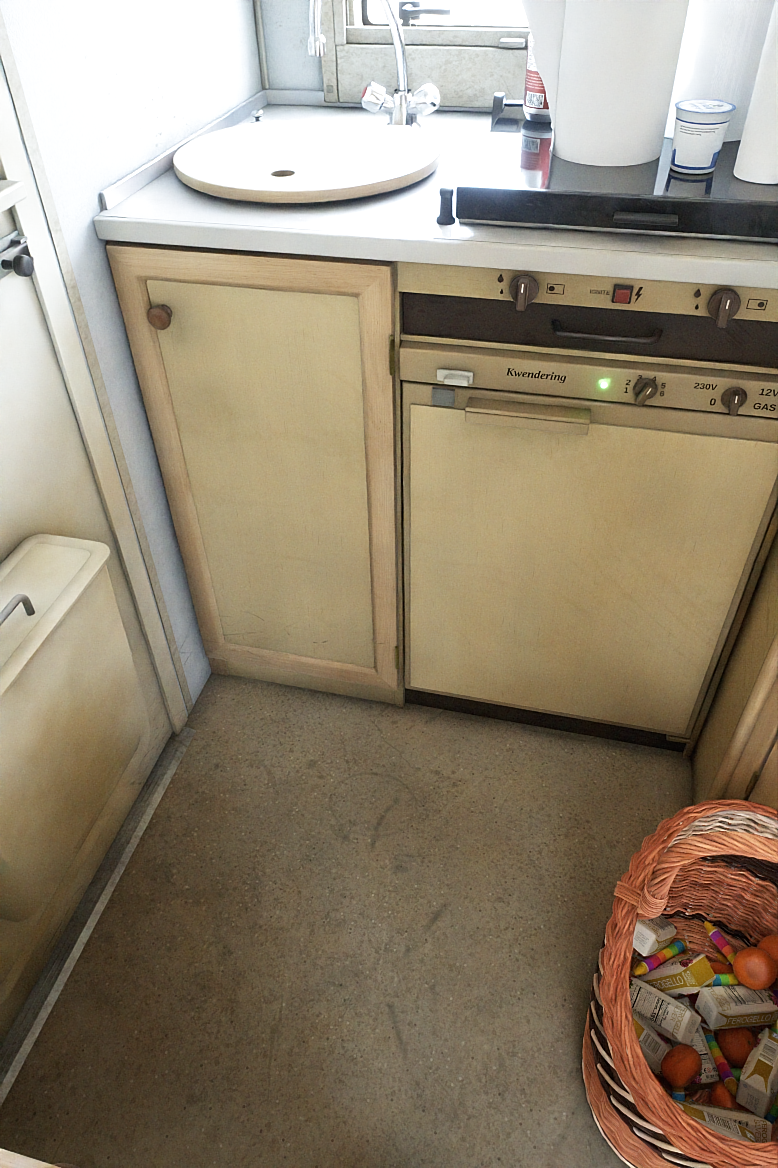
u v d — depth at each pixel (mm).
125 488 1213
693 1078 1022
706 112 926
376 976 1195
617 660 1326
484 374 1054
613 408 1044
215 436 1234
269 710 1570
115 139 1065
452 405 1091
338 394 1134
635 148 996
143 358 1163
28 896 938
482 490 1171
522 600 1291
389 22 1230
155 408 1216
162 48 1142
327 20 1365
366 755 1487
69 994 1184
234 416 1201
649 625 1261
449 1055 1115
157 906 1281
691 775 1442
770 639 1080
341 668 1510
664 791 1419
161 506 1336
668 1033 1050
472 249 949
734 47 1007
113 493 1179
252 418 1196
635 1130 900
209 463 1272
